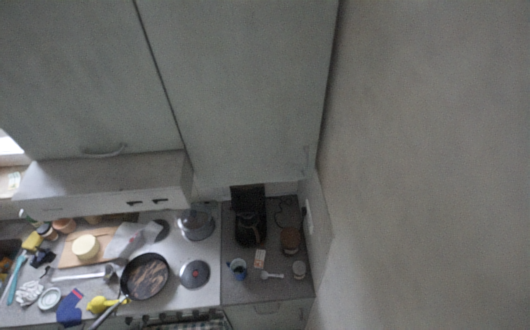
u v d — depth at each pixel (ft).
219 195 5.698
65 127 2.792
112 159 3.089
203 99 2.689
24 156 5.303
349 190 2.497
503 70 0.883
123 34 2.188
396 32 1.496
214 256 5.080
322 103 2.846
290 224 5.409
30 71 2.342
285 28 2.261
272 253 5.054
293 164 3.505
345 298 2.915
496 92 0.915
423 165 1.351
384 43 1.638
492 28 0.910
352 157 2.348
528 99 0.811
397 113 1.555
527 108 0.816
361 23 1.941
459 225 1.138
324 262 3.681
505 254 0.931
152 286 4.734
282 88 2.674
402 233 1.609
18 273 4.939
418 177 1.402
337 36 2.480
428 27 1.230
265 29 2.253
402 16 1.427
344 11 2.254
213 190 5.558
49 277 4.882
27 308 4.573
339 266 3.049
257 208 4.446
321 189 3.530
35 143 2.909
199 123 2.900
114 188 2.840
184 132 2.971
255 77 2.563
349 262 2.673
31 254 5.155
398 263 1.688
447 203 1.200
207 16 2.144
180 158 3.073
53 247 5.231
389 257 1.803
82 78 2.427
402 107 1.498
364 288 2.317
